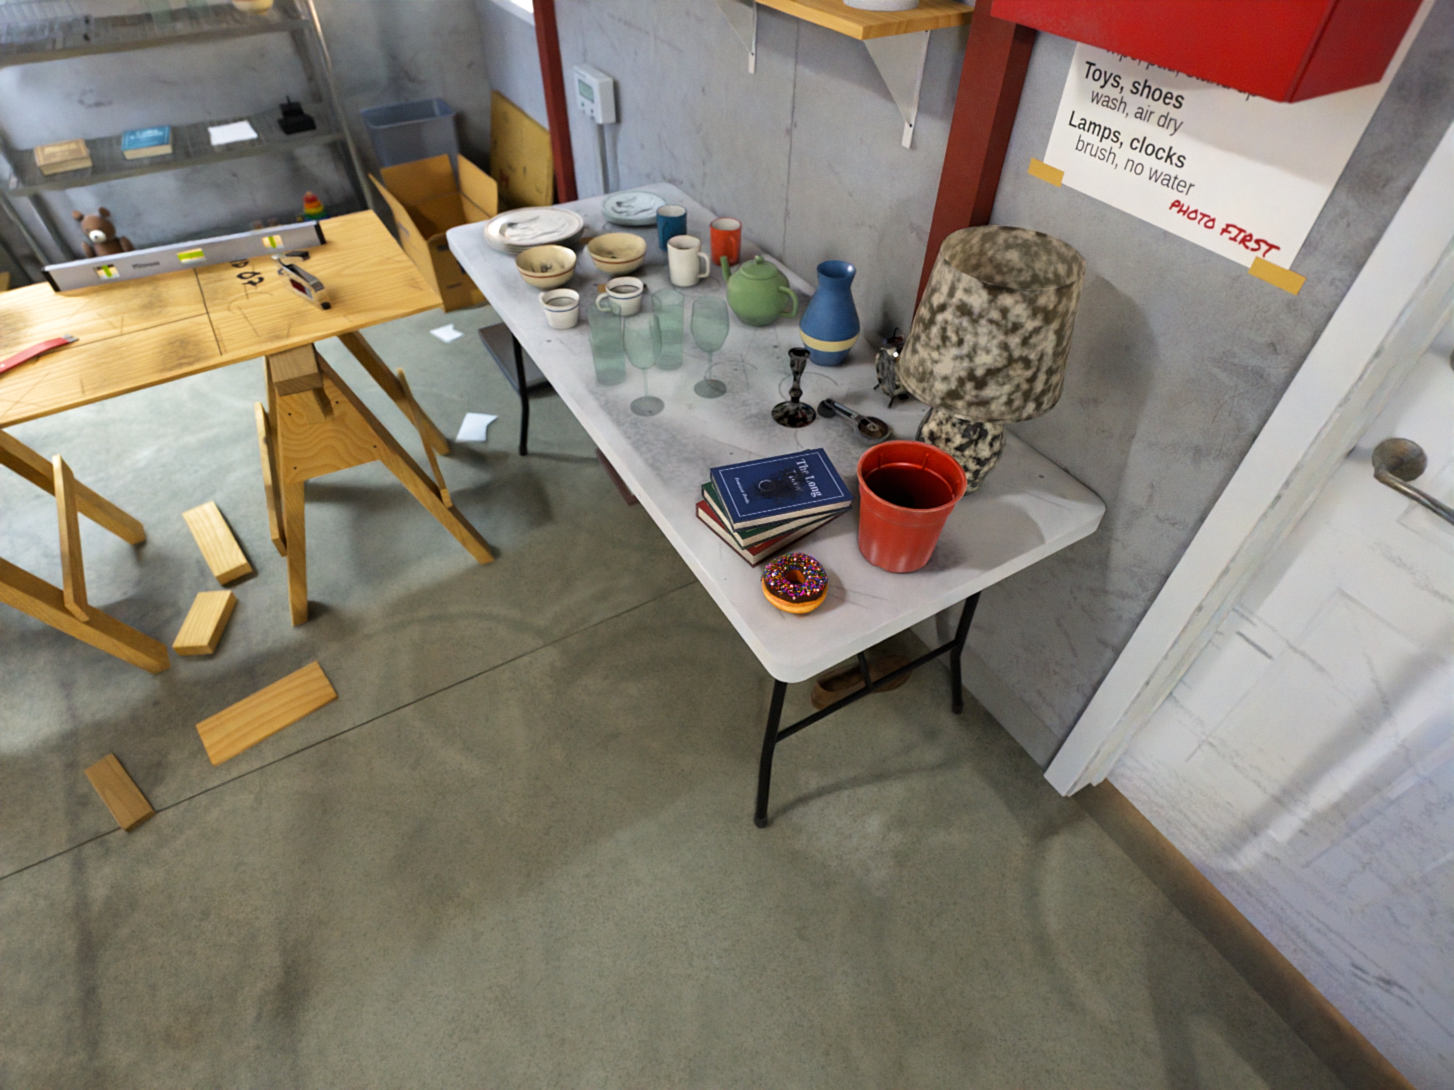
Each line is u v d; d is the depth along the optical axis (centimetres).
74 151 276.9
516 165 339.9
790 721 190.4
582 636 208.1
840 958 153.0
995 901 160.7
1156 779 165.5
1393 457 104.0
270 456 215.6
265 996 147.4
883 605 120.0
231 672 199.2
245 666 200.5
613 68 242.3
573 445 264.7
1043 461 144.5
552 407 279.8
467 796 176.2
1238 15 77.5
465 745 185.2
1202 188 104.0
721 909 159.4
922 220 151.6
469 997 147.7
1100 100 111.7
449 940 154.8
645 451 145.7
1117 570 141.1
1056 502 136.6
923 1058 141.2
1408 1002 132.2
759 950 154.0
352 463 184.6
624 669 200.8
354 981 149.4
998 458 131.1
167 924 156.2
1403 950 129.5
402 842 168.6
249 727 186.7
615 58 238.7
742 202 205.9
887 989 149.2
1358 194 89.4
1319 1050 142.0
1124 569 139.6
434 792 176.8
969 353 111.3
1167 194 108.3
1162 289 114.4
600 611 214.1
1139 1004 147.4
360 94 333.0
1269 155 95.6
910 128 144.6
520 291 188.2
